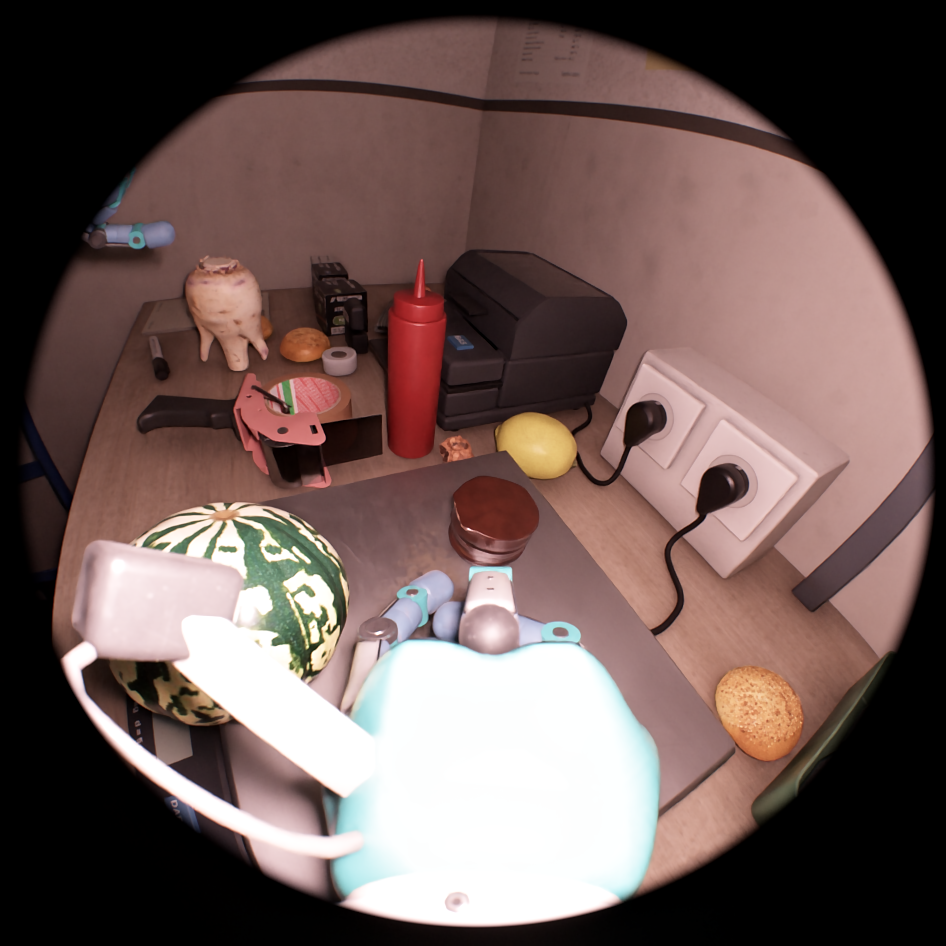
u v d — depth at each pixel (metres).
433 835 0.056
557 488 0.455
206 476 0.392
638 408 0.399
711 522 0.385
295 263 0.798
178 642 0.061
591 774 0.067
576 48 0.496
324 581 0.179
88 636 0.050
